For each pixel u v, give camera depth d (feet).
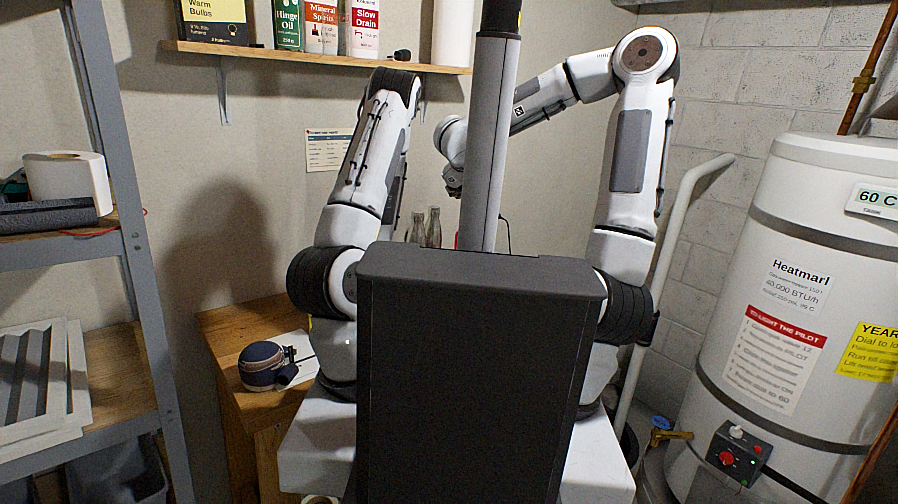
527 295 1.424
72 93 3.162
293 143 4.210
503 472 1.708
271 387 3.260
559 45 5.932
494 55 1.644
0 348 3.137
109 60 2.196
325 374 2.472
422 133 5.066
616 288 2.223
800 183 3.947
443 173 3.381
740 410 4.597
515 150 6.096
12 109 3.013
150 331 2.730
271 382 3.233
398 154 2.725
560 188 7.016
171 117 3.557
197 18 3.088
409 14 4.488
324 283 2.203
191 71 3.536
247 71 3.774
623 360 7.929
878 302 3.715
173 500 3.701
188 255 3.980
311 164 4.374
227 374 3.398
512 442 1.651
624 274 2.256
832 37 5.093
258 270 4.423
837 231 3.748
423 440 1.668
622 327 2.256
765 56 5.589
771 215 4.212
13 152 3.084
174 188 3.736
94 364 3.300
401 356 1.534
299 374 3.442
